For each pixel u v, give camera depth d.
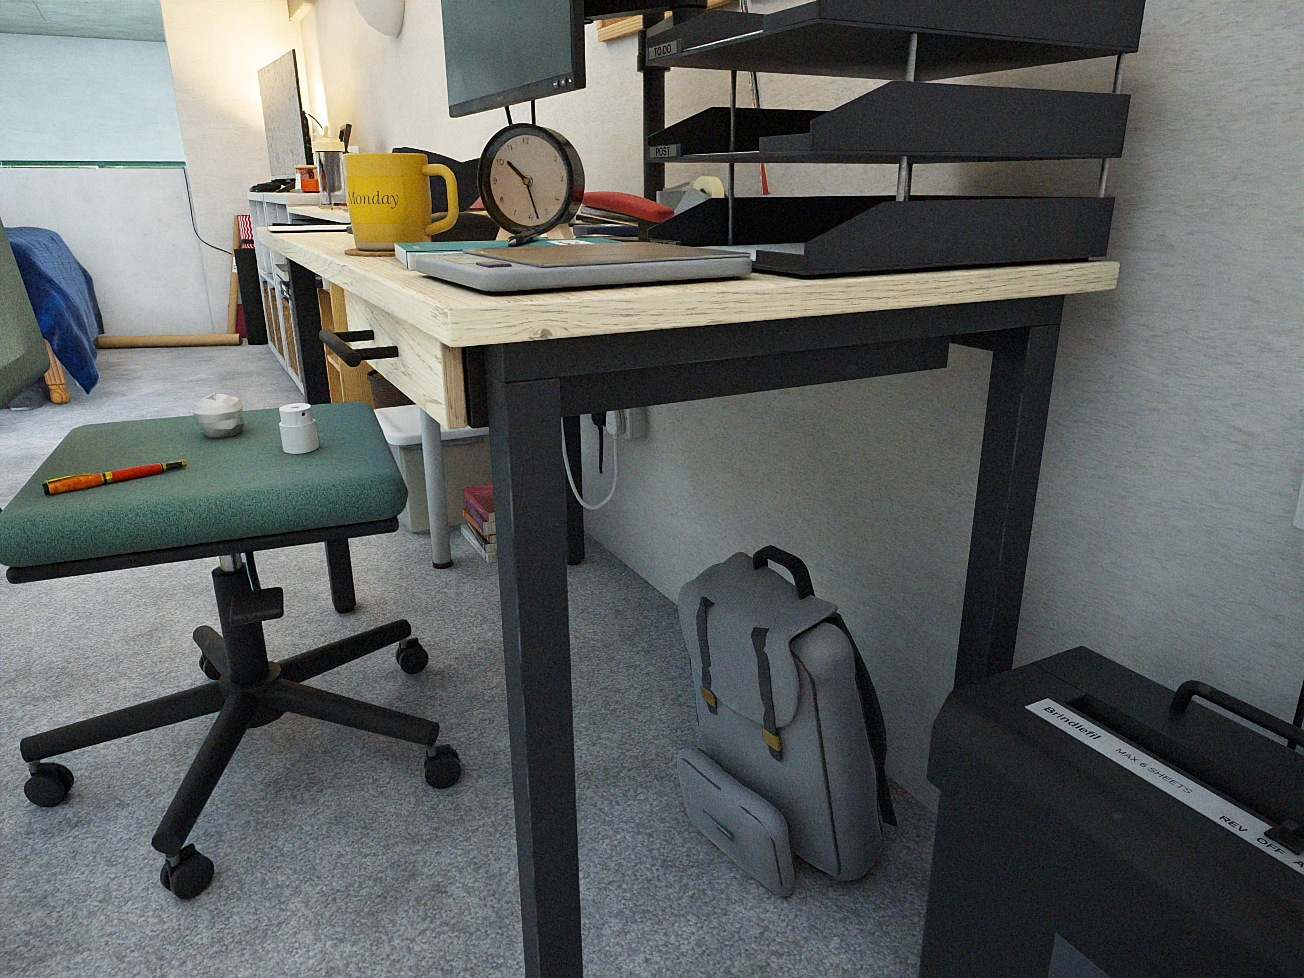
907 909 1.034
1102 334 0.865
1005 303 0.771
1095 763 0.668
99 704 1.453
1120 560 0.886
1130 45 0.733
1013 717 0.726
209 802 1.220
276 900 1.052
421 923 1.018
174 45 4.450
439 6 2.541
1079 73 0.845
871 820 1.022
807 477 1.328
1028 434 0.834
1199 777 0.671
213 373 4.016
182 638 1.663
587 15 1.261
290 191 3.861
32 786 1.200
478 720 1.403
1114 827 0.627
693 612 1.045
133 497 0.980
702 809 1.093
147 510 0.964
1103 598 0.910
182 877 1.038
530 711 0.662
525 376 0.585
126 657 1.597
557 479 0.618
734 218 0.887
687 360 0.639
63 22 7.003
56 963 0.968
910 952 0.976
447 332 0.530
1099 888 0.637
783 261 0.668
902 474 1.145
